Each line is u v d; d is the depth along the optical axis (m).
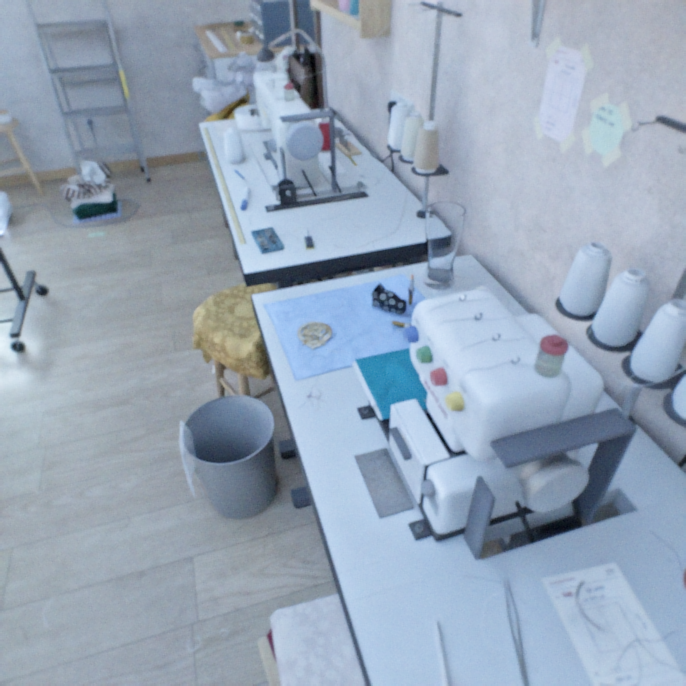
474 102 1.230
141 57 3.434
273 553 1.544
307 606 0.900
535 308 1.164
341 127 2.098
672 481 0.807
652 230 0.819
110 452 1.844
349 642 0.850
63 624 1.405
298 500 1.627
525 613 0.664
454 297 0.737
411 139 1.329
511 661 0.623
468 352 0.647
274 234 1.408
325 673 0.818
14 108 3.400
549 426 0.631
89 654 1.347
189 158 3.888
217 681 1.293
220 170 1.789
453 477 0.688
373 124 1.897
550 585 0.690
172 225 3.140
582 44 0.879
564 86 0.937
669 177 0.771
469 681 0.608
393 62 1.621
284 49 2.638
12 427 1.944
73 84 3.351
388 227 1.451
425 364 0.730
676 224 0.776
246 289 1.760
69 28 3.115
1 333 2.378
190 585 1.477
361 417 0.913
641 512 0.768
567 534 0.744
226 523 1.622
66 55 3.312
